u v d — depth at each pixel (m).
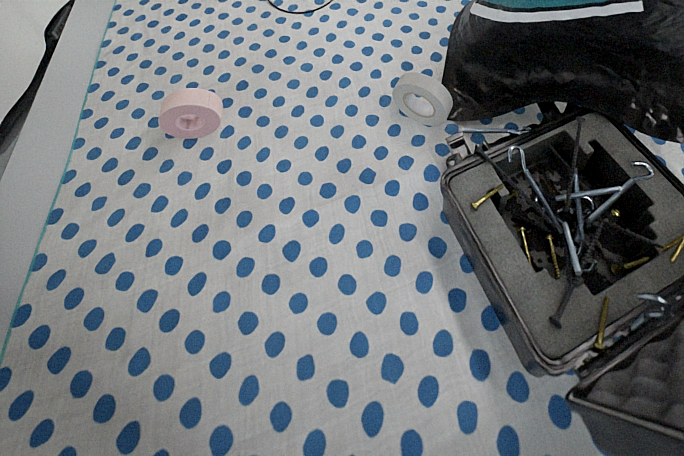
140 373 0.345
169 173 0.478
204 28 0.662
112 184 0.471
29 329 0.371
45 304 0.384
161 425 0.321
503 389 0.328
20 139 0.522
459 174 0.398
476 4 0.524
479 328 0.358
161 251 0.414
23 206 0.457
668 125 0.427
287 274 0.395
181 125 0.494
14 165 0.495
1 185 0.477
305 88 0.562
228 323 0.368
